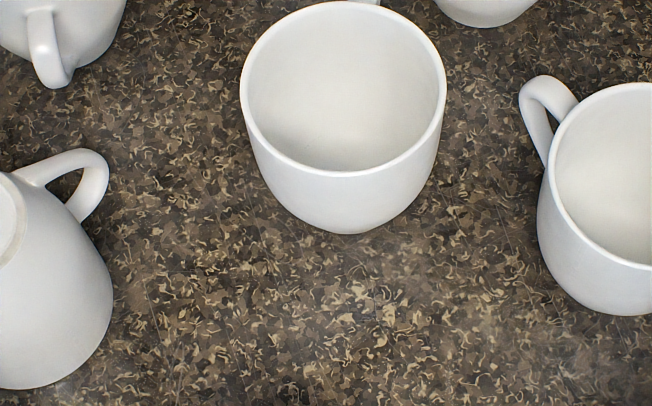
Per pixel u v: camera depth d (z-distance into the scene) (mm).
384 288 570
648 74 616
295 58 547
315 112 586
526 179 592
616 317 559
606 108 508
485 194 590
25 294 488
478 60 624
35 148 612
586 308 561
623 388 543
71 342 534
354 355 556
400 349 557
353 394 548
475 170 596
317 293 571
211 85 624
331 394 549
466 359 553
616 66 619
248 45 634
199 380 554
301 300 569
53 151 611
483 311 563
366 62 560
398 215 587
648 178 556
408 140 578
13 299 485
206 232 587
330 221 532
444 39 630
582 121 507
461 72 621
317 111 587
